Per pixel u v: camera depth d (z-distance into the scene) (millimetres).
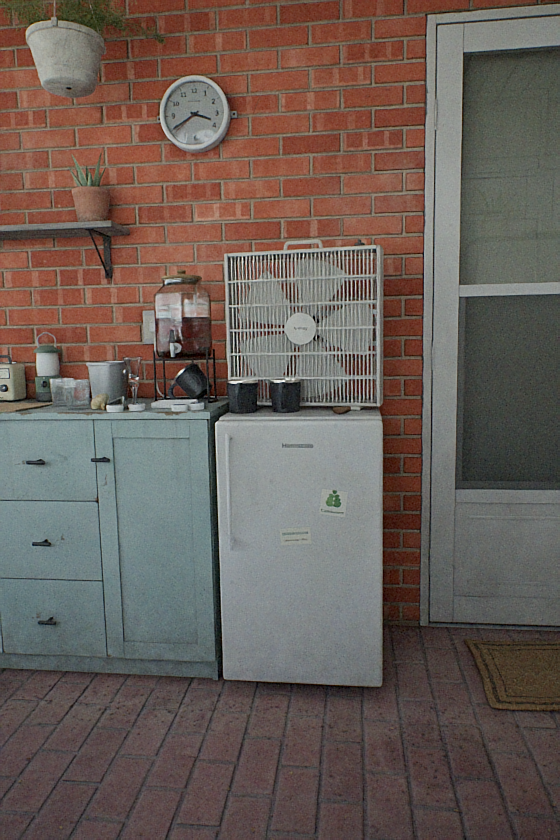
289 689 1904
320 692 1885
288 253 1945
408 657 2080
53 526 1937
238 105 2138
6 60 2213
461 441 2210
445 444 2208
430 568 2266
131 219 2234
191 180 2193
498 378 2160
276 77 2111
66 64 1761
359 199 2131
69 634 1980
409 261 2138
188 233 2216
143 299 2268
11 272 2314
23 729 1733
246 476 1791
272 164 2150
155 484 1887
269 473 1781
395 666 2029
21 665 2052
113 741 1672
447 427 2200
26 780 1530
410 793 1463
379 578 1784
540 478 2188
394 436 2226
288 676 1857
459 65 2041
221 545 1828
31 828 1378
